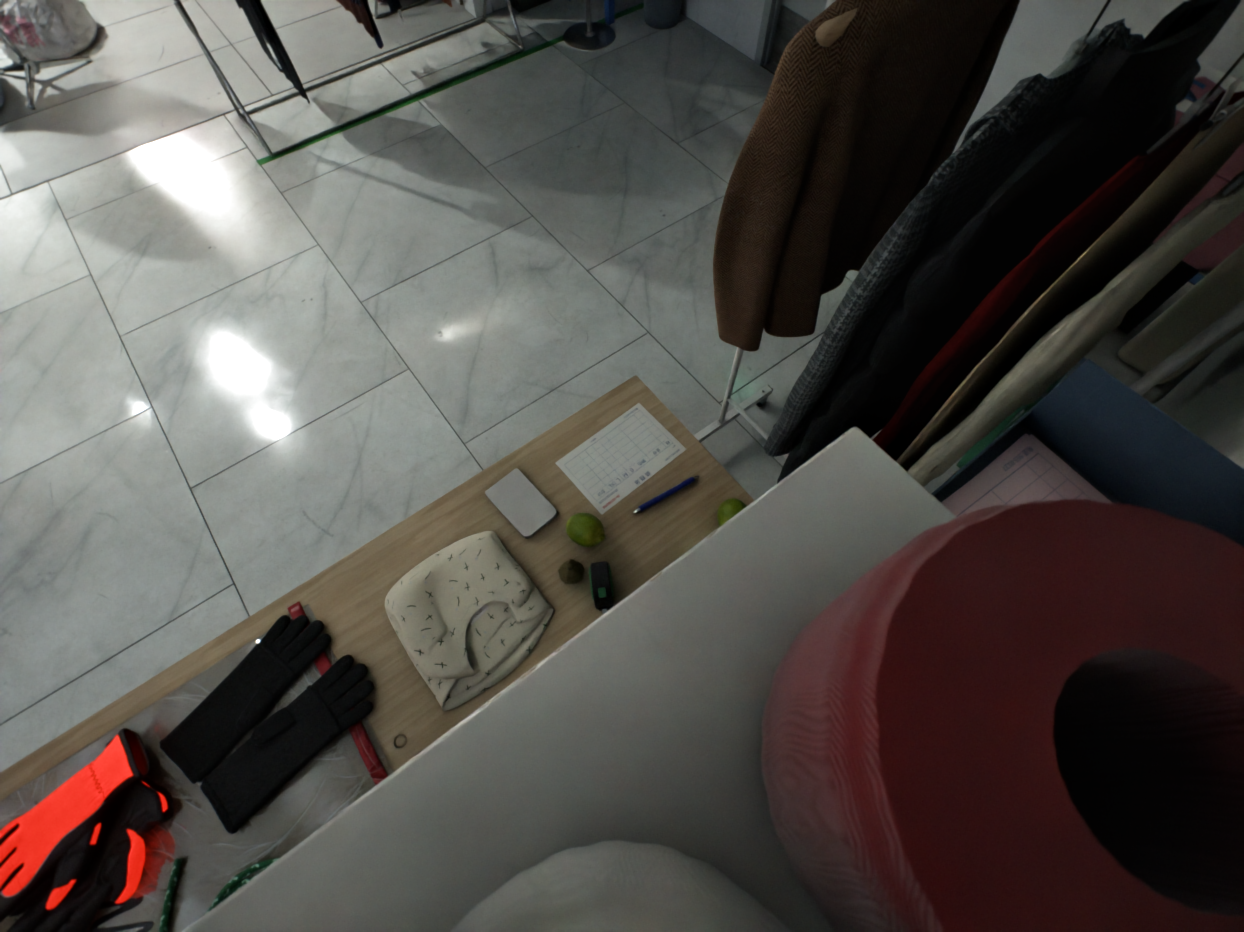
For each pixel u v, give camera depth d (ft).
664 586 0.673
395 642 3.116
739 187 2.807
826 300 7.439
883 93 2.689
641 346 7.115
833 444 0.759
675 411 6.687
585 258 7.792
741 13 9.555
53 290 7.573
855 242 3.604
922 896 0.301
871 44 2.315
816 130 2.598
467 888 0.544
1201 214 1.913
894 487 0.730
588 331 7.225
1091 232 2.372
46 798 2.699
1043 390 3.821
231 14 10.609
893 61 2.543
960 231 2.208
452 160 8.721
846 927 0.419
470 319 7.320
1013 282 2.170
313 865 0.552
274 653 3.048
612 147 8.845
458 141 8.935
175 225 8.111
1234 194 1.921
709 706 0.615
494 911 0.349
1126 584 0.372
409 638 3.048
